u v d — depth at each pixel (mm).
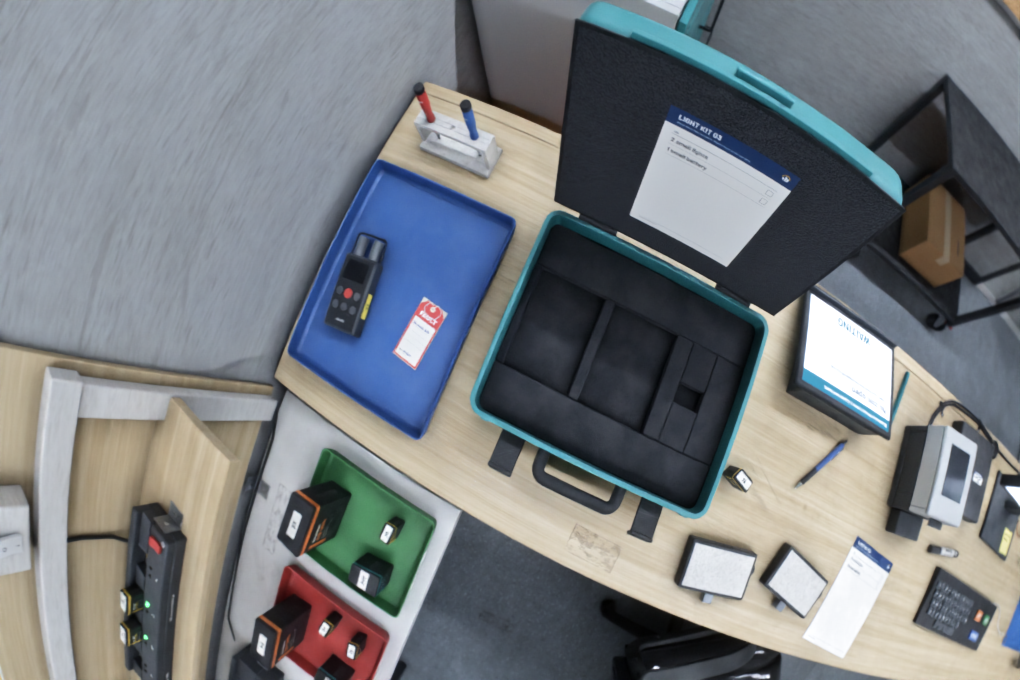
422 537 700
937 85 966
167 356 417
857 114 1438
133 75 219
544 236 614
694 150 402
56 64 121
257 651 532
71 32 121
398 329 681
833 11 1093
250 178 465
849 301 1640
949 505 523
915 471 595
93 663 259
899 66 1084
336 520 675
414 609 686
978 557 626
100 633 289
